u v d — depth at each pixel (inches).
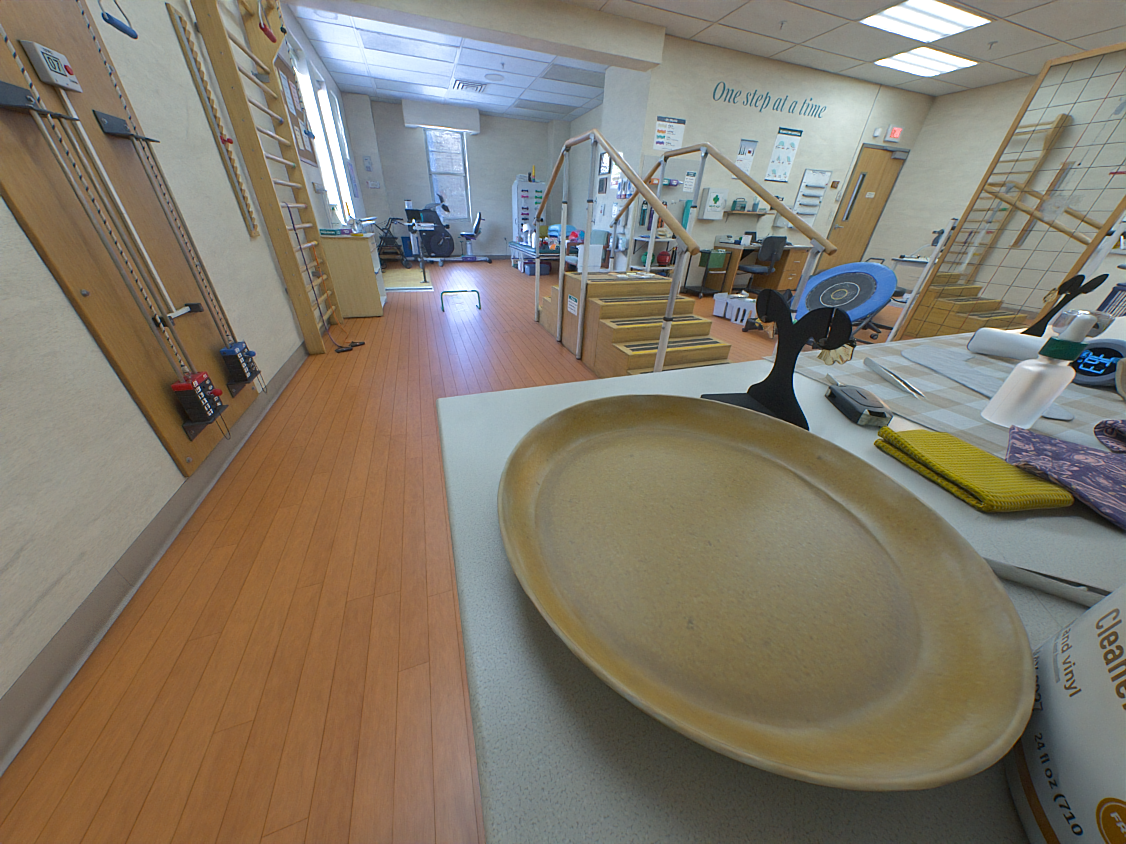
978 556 6.38
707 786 4.52
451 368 101.92
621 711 5.17
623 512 8.27
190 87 67.31
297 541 47.58
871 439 12.06
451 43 170.22
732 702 5.09
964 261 90.82
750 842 4.12
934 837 4.21
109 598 38.11
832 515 8.46
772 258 195.64
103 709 31.29
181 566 43.76
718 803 4.39
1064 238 76.38
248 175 86.18
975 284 89.56
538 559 7.00
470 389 90.24
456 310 162.15
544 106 262.27
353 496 55.35
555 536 7.61
